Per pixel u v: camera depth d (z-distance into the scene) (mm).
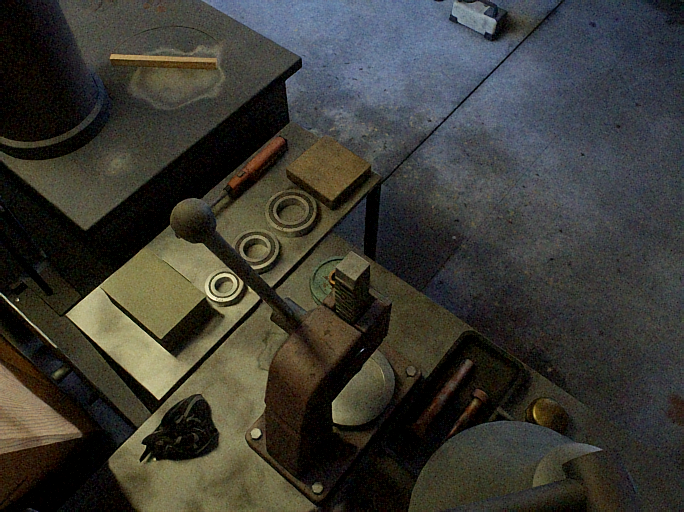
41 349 1641
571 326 1901
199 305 933
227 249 497
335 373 645
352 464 822
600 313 1924
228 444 865
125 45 1156
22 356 1543
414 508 343
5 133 981
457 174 2219
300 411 651
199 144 1040
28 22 843
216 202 1056
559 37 2608
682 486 833
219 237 478
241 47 1152
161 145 1025
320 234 1057
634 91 2437
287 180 1119
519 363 904
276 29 2640
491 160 2253
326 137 1134
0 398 445
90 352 1857
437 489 334
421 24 2655
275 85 1121
